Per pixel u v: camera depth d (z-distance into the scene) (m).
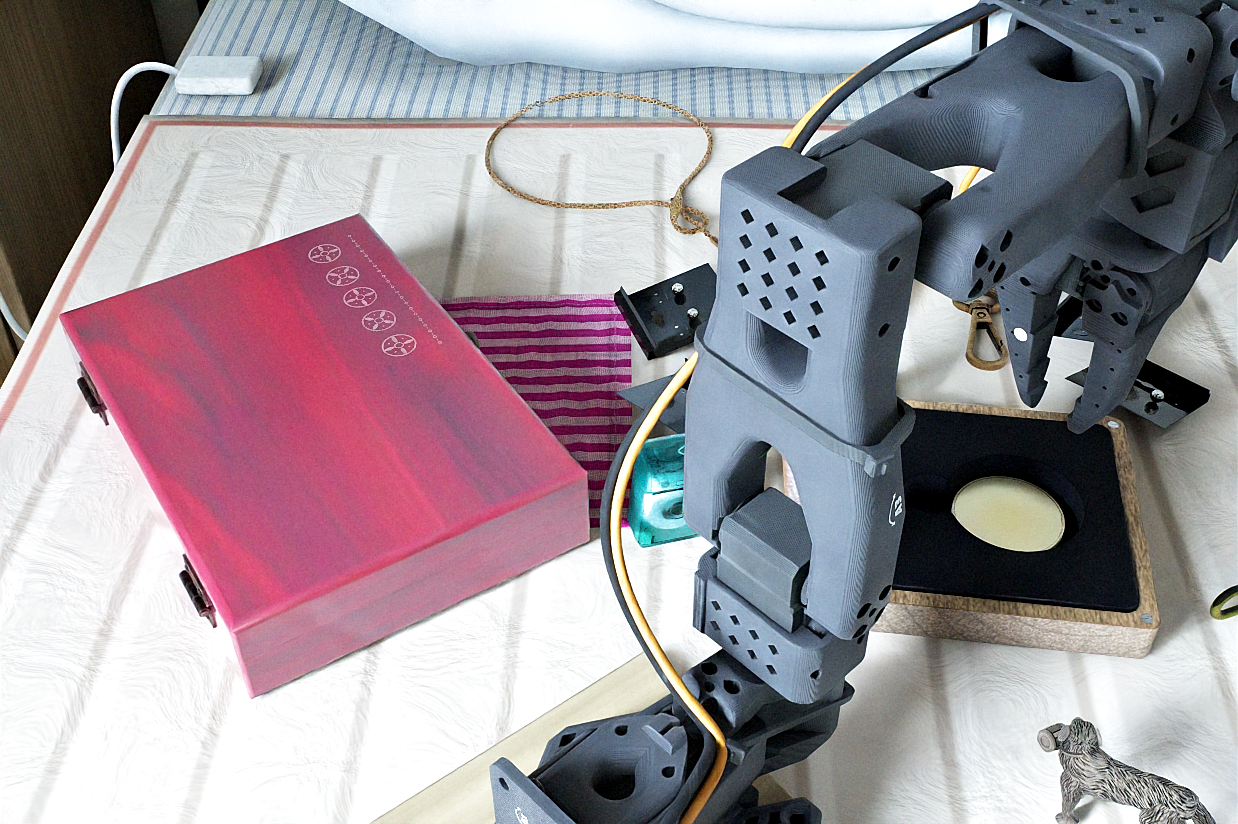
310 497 0.569
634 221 0.793
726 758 0.441
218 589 0.533
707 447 0.420
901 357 0.703
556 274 0.757
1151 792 0.479
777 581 0.426
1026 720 0.542
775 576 0.425
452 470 0.580
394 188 0.819
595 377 0.692
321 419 0.604
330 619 0.546
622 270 0.759
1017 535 0.595
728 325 0.384
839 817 0.512
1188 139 0.438
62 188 1.054
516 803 0.425
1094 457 0.616
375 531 0.555
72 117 1.070
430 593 0.569
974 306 0.724
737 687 0.453
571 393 0.684
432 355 0.635
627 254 0.770
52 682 0.558
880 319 0.351
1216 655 0.564
